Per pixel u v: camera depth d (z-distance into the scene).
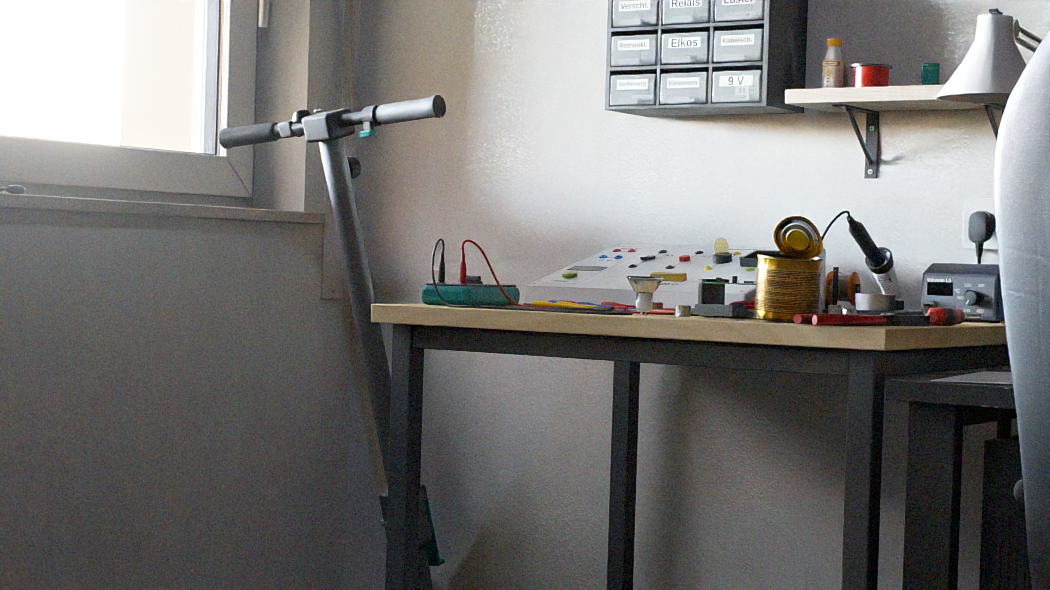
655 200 3.227
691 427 3.187
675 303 2.814
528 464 3.379
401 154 3.544
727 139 3.146
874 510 2.273
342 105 3.528
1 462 2.913
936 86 2.757
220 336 3.312
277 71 3.523
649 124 3.233
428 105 2.934
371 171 3.586
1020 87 1.603
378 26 3.576
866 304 2.721
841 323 2.272
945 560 2.200
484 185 3.434
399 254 3.547
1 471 2.913
